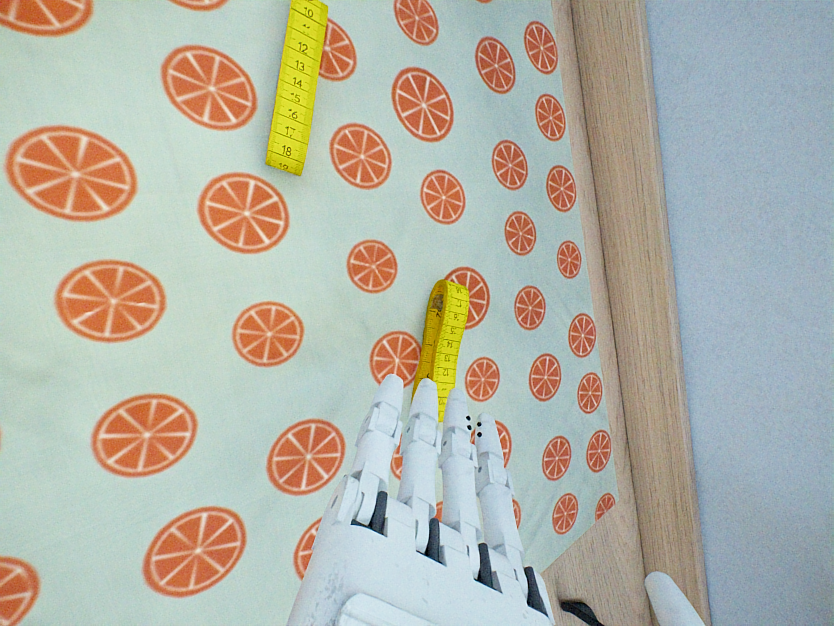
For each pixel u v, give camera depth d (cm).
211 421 18.0
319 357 20.9
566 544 33.2
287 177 19.9
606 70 31.8
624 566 38.7
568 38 33.2
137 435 16.4
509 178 29.1
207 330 17.9
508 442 29.1
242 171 18.7
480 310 27.5
